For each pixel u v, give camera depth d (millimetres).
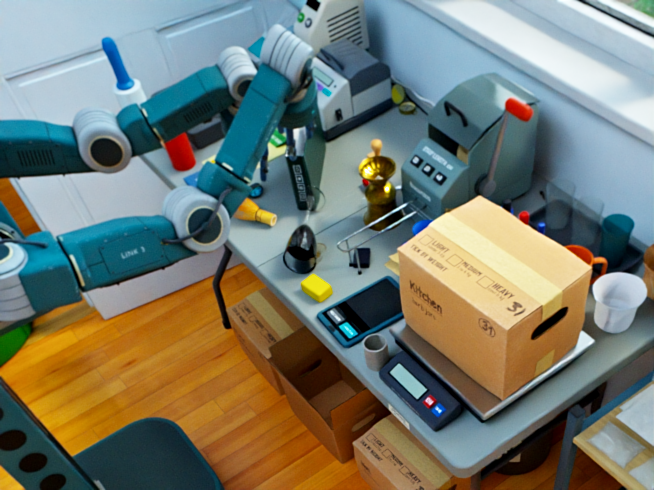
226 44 2228
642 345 1486
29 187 2247
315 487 2265
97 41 2059
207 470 2014
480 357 1326
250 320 2393
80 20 2007
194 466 2023
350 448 2259
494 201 1697
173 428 2100
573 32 1637
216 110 1500
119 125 1458
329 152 1907
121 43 2092
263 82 1212
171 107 1455
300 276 1669
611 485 2188
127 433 2103
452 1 1759
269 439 2378
